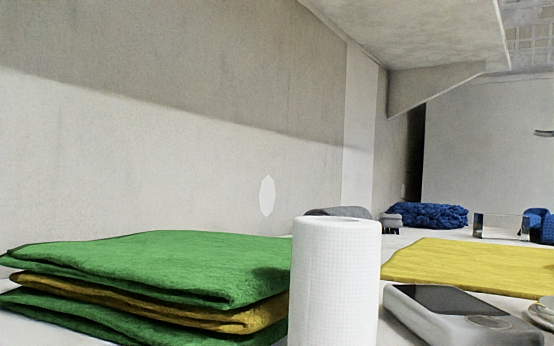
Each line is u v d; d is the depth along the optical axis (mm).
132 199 477
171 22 514
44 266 262
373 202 1168
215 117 591
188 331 226
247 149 658
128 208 473
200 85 562
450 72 1136
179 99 531
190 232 384
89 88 426
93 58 428
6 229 366
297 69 778
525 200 1214
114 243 315
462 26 874
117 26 450
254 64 663
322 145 881
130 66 466
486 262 545
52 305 254
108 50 442
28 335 240
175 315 229
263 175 700
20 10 367
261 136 689
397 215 848
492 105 1261
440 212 1004
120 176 462
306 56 804
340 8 814
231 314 214
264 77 688
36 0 378
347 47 964
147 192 495
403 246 685
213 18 577
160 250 283
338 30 920
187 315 220
